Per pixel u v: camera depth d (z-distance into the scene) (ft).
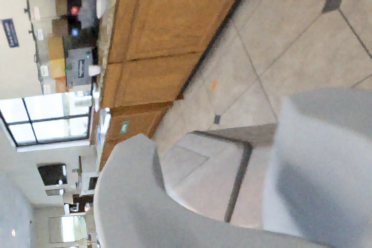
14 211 17.213
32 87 8.435
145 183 0.237
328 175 0.204
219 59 5.256
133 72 5.728
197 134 3.138
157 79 5.997
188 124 6.822
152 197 0.217
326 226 0.218
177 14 4.408
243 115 4.704
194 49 5.189
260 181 2.593
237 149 2.423
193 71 6.178
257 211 2.786
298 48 3.509
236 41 4.709
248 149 2.397
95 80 6.691
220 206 2.759
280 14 3.740
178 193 2.693
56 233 25.992
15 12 5.902
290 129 0.241
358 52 2.811
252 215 2.815
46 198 22.782
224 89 5.183
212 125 5.720
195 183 2.616
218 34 5.176
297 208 0.262
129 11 4.291
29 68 7.612
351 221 0.180
